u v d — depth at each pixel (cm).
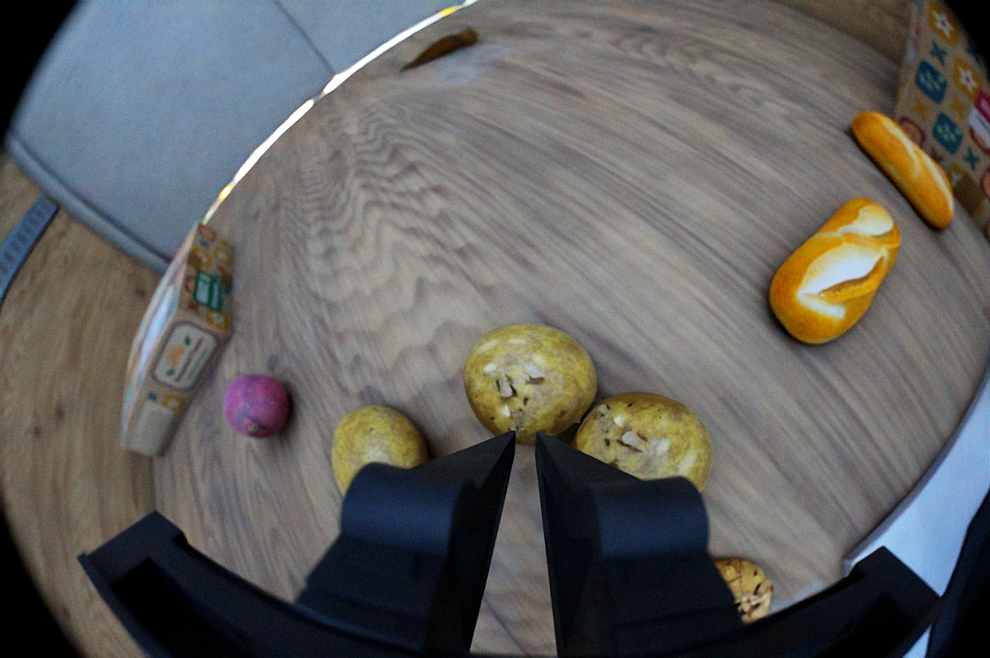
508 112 37.6
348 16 66.3
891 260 12.8
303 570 22.6
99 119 27.5
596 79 35.4
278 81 69.5
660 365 20.6
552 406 17.0
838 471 13.3
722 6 38.6
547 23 50.0
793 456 15.2
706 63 31.2
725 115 26.8
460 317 27.3
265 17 50.0
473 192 32.9
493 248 29.0
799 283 15.3
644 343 21.6
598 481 6.8
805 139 22.4
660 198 25.4
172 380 36.4
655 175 26.5
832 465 13.7
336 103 69.8
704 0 41.3
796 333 16.4
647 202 25.7
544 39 46.0
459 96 44.2
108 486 27.4
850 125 20.7
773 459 15.7
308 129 69.0
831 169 20.4
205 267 42.4
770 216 21.4
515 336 19.0
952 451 7.2
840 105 22.0
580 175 29.2
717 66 30.4
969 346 8.8
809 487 13.9
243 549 25.7
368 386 27.8
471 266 29.0
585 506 5.2
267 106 73.2
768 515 14.4
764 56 29.0
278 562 23.7
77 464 20.9
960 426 7.6
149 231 67.3
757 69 28.3
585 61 38.4
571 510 6.1
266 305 39.9
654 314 22.1
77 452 22.2
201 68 47.8
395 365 27.6
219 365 40.3
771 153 23.3
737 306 20.1
